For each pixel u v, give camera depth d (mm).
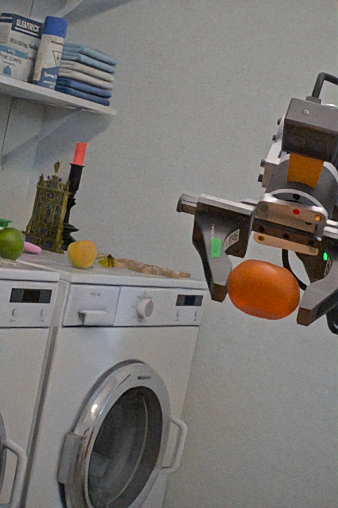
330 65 3094
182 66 3310
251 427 3145
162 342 2997
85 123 3455
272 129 3166
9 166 3436
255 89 3196
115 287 2730
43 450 2598
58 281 2574
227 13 3250
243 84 3215
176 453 3016
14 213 3505
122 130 3392
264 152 3173
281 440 3101
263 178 941
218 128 3244
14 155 3373
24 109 3443
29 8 3359
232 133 3223
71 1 3507
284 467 3092
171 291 2976
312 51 3121
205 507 3196
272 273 811
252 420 3145
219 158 3237
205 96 3269
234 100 3225
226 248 876
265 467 3118
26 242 2864
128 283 2781
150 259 3324
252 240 3176
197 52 3289
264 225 887
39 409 2580
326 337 3058
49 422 2597
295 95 3138
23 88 2927
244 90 3212
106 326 2751
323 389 3053
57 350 2569
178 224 3287
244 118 3208
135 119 3374
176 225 3290
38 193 3152
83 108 3256
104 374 2787
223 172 3229
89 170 3439
